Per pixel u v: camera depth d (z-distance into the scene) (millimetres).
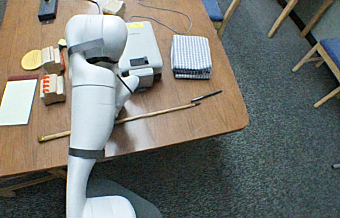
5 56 705
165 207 1232
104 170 1280
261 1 2452
